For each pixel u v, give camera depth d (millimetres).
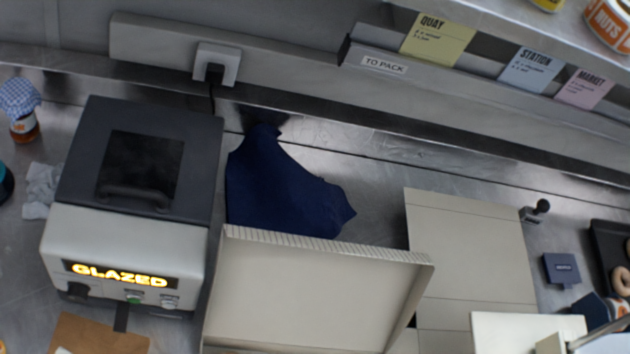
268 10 915
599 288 1181
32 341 736
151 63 969
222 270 732
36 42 951
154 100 1018
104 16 909
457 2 512
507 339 782
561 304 1114
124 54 945
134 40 916
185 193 746
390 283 788
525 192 1286
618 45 581
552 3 562
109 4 886
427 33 795
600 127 955
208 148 803
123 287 718
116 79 968
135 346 793
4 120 944
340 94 1050
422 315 939
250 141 1053
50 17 896
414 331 915
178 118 818
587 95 901
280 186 1017
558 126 1123
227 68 951
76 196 687
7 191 853
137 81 981
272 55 958
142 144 768
